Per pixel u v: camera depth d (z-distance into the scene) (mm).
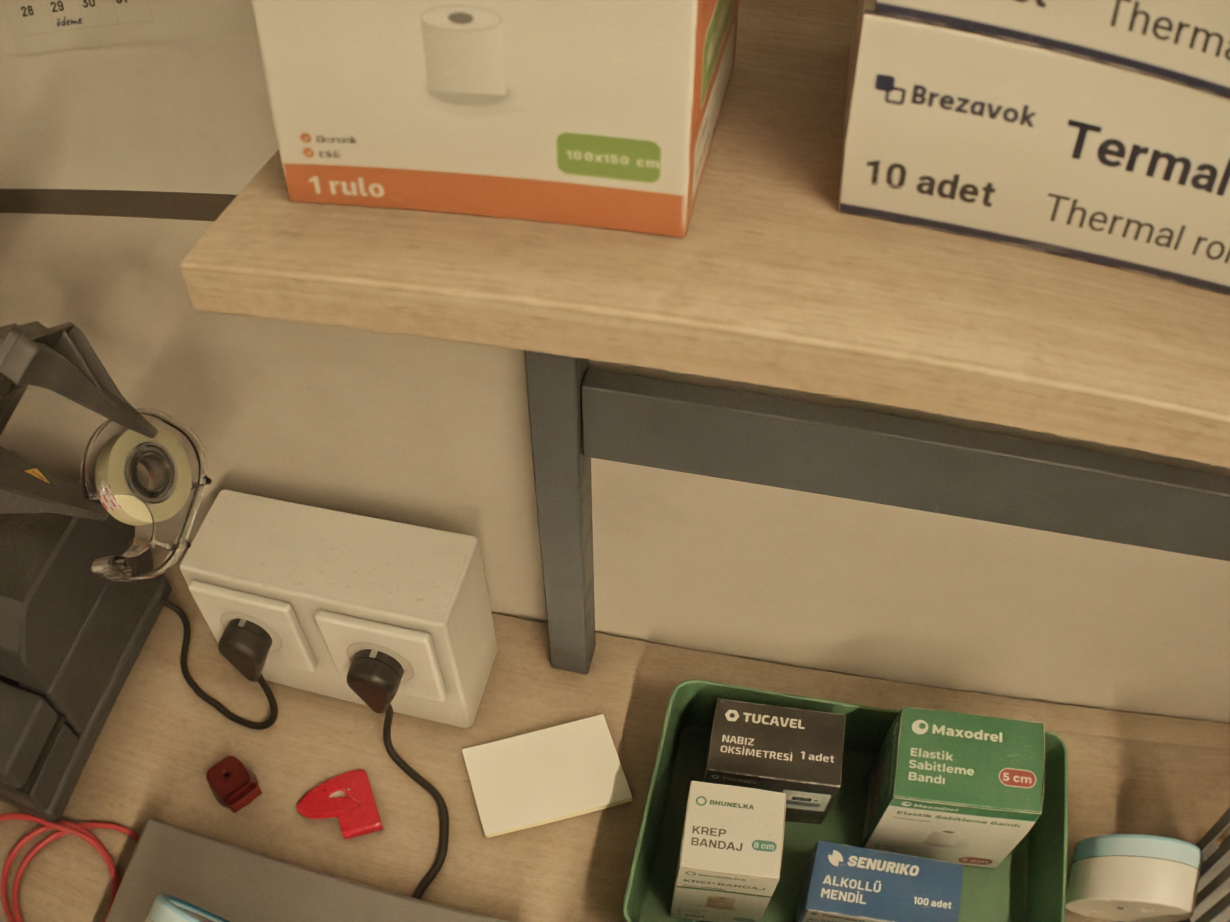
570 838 717
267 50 232
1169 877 586
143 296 659
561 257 250
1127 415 225
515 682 806
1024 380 225
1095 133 227
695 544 737
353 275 246
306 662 731
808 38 346
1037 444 557
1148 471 545
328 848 704
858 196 260
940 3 214
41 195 602
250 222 263
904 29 221
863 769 752
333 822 718
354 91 239
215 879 620
